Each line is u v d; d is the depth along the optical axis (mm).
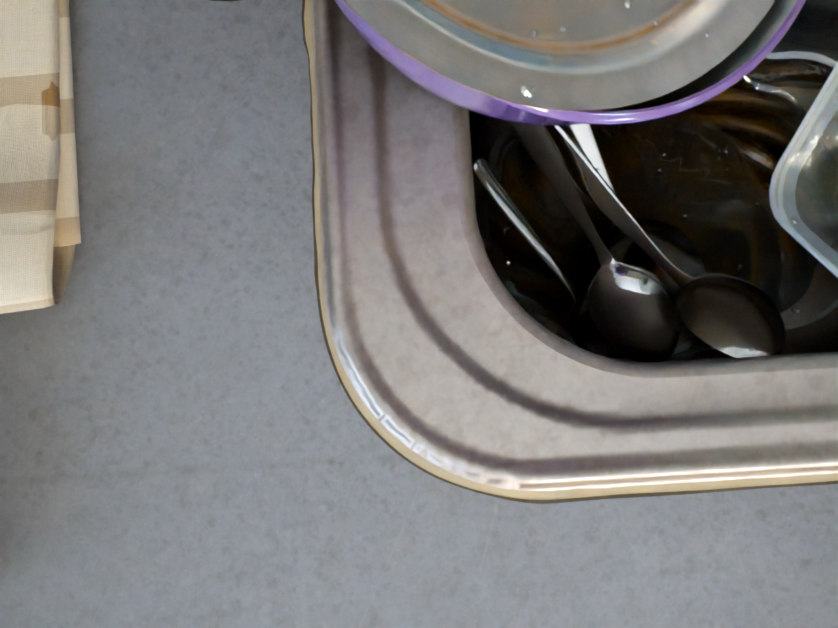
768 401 367
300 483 358
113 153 375
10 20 376
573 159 447
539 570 354
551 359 368
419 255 373
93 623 349
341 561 354
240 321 366
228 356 364
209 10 385
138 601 351
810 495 360
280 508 356
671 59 316
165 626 350
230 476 358
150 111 378
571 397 366
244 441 360
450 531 356
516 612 352
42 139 368
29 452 358
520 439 358
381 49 321
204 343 365
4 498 355
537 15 307
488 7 300
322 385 363
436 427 358
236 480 358
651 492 359
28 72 373
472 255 374
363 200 371
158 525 355
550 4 309
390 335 363
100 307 366
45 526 354
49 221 351
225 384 363
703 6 326
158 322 366
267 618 350
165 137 377
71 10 384
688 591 354
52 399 361
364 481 358
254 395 362
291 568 353
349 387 363
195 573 352
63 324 365
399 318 364
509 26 302
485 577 354
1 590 351
